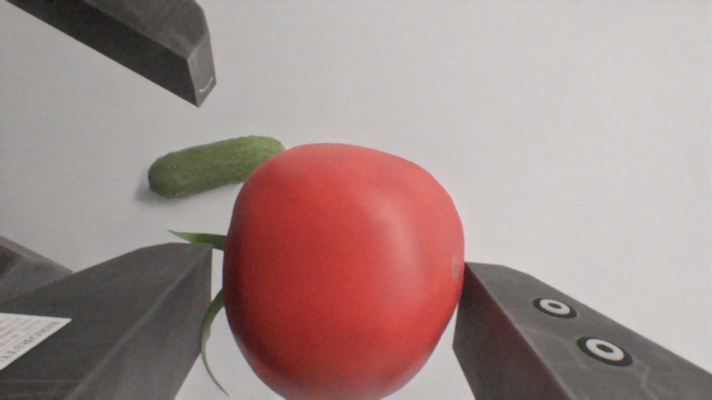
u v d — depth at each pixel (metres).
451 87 0.513
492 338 0.086
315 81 0.519
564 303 0.088
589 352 0.070
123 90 0.517
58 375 0.053
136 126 0.493
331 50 0.541
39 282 0.092
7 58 0.541
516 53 0.535
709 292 0.403
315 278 0.077
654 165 0.463
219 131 0.489
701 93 0.503
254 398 0.368
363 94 0.510
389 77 0.521
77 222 0.442
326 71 0.526
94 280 0.079
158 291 0.077
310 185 0.082
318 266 0.077
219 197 0.452
